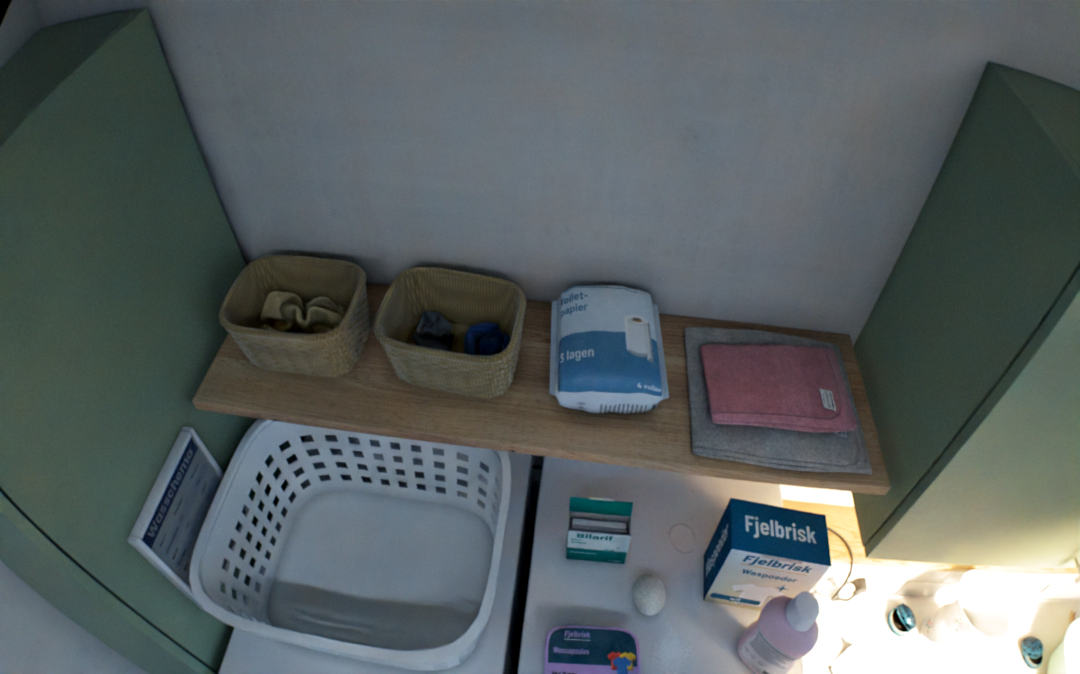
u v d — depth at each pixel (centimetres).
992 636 122.0
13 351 59.0
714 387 92.5
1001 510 80.9
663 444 90.2
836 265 95.2
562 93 81.1
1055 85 66.3
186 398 94.7
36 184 60.3
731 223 92.4
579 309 94.2
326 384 96.3
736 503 101.9
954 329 74.9
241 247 109.3
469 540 120.9
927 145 78.1
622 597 114.2
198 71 83.9
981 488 77.4
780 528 99.0
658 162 86.7
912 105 74.6
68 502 69.2
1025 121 60.7
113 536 78.2
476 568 117.3
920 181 82.2
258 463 110.6
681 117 81.3
